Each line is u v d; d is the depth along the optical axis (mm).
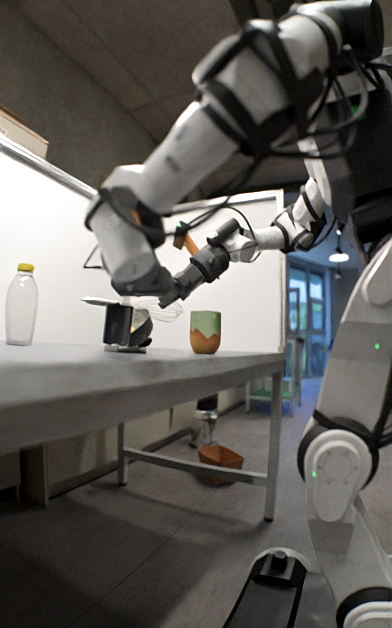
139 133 3092
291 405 3581
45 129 1984
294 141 340
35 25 1731
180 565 963
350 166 495
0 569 776
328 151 524
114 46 2044
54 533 1075
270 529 1214
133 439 1941
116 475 1772
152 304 1735
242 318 1513
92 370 316
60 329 1363
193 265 812
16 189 1136
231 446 2466
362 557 444
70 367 289
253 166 334
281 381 1351
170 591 816
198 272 810
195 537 1159
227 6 1686
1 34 1506
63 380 280
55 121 2062
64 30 1828
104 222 421
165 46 2069
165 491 1603
